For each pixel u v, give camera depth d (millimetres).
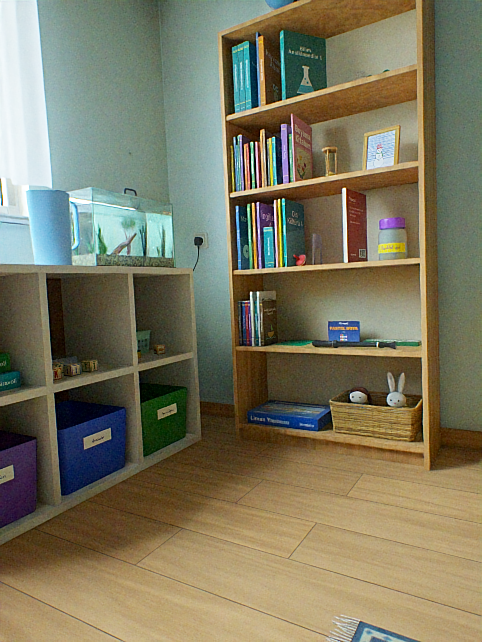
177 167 2456
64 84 1921
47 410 1392
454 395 1844
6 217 1666
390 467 1666
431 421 1664
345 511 1360
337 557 1134
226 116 1938
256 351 2158
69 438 1477
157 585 1058
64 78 1922
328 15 1805
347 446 1800
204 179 2374
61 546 1241
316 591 1013
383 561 1111
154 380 2144
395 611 942
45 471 1419
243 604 982
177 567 1122
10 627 948
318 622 921
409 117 1829
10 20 1753
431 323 1679
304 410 2001
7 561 1183
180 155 2440
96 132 2066
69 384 1461
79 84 1988
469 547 1154
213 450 1920
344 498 1442
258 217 1909
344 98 1767
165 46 2434
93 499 1514
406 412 1676
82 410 1825
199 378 2490
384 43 1856
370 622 915
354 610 950
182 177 2444
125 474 1658
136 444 1724
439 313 1848
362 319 1987
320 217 2048
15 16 1598
